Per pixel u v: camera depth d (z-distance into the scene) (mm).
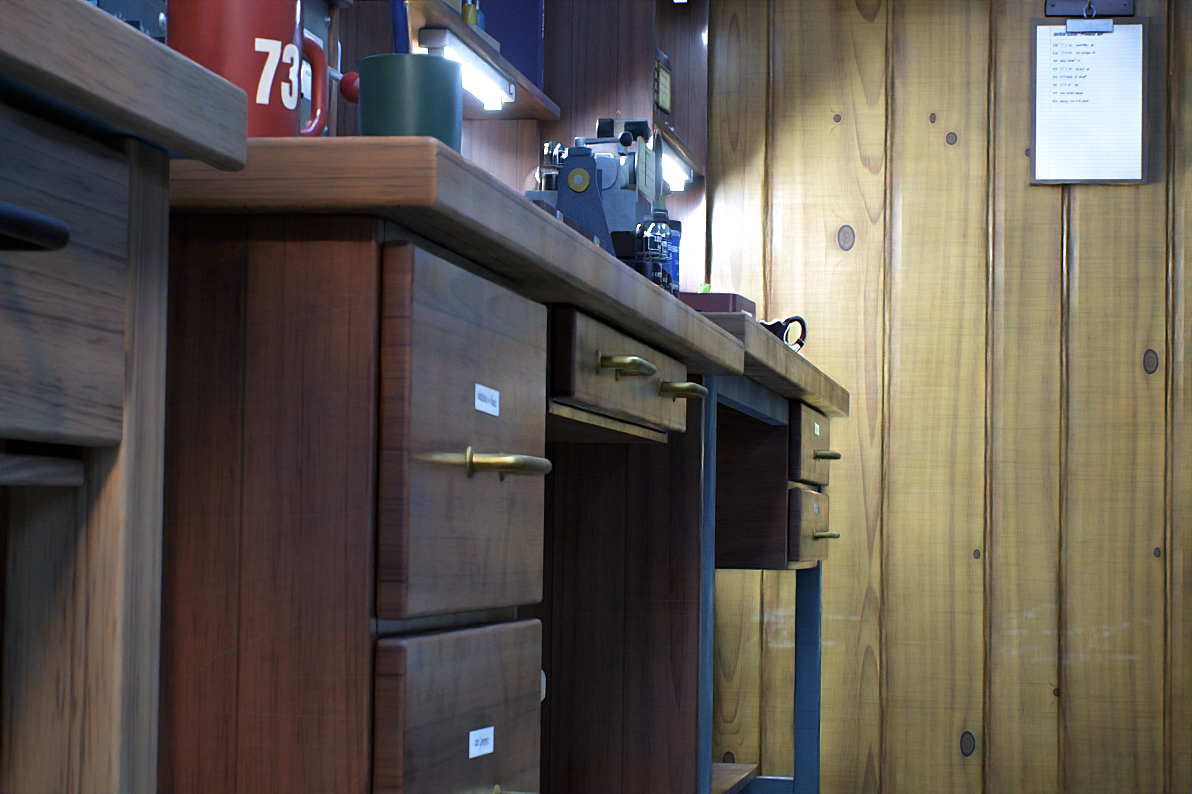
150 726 1322
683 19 5349
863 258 5327
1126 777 5201
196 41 1565
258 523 1478
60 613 1285
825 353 5330
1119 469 5230
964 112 5309
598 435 2470
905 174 5321
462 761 1613
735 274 5366
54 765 1282
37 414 1173
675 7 5353
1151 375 5228
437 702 1545
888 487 5301
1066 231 5267
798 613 4426
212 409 1485
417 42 3887
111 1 2078
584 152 3607
